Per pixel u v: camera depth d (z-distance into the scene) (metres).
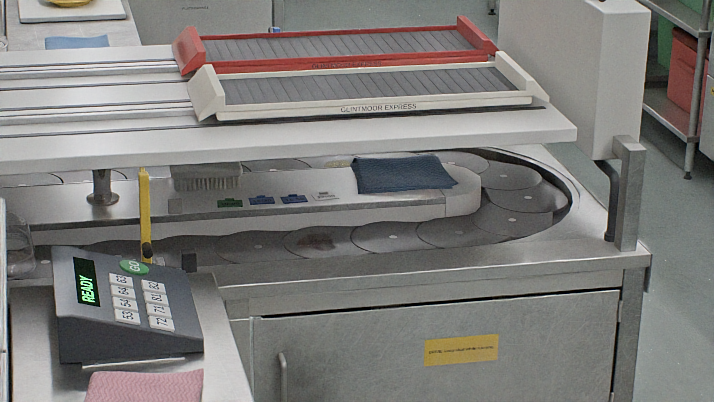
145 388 1.965
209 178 2.724
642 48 2.464
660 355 3.915
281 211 2.623
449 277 2.442
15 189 2.680
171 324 2.072
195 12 5.862
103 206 2.614
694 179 5.130
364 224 2.670
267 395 2.457
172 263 2.472
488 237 2.601
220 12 5.884
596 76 2.473
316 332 2.433
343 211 2.651
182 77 2.673
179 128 2.413
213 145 2.343
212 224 2.604
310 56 2.698
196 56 2.619
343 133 2.409
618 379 2.605
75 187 2.695
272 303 2.405
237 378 2.009
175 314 2.117
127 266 2.214
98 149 2.316
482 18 7.073
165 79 2.660
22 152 2.297
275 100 2.458
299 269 2.424
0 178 2.817
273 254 2.515
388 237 2.592
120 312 2.056
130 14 3.753
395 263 2.454
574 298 2.518
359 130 2.424
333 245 2.555
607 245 2.541
